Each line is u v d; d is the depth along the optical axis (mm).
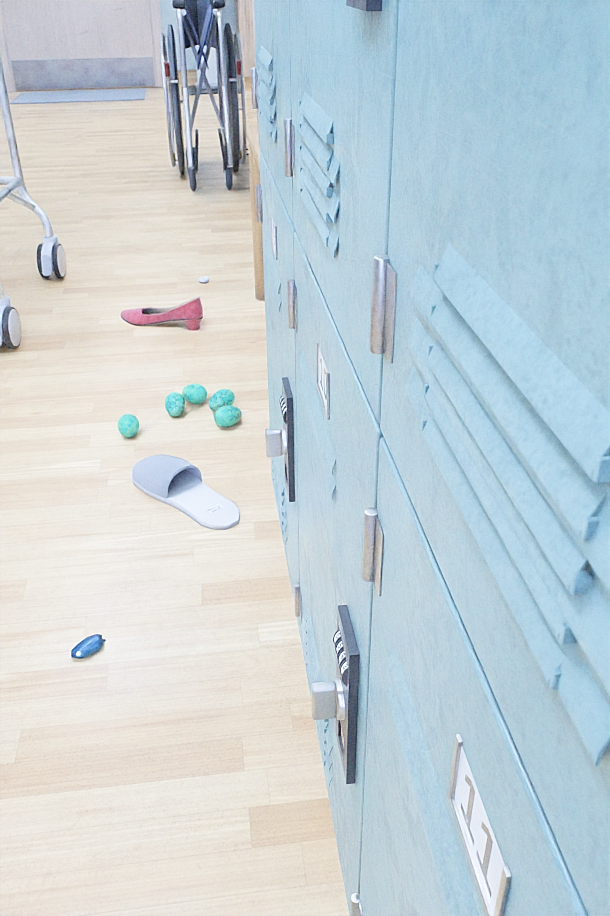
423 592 358
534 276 211
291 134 699
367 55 387
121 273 2527
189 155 3136
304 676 1104
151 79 6134
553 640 213
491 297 242
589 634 189
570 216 188
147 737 1020
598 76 170
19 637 1174
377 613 473
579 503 188
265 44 878
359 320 459
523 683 242
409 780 419
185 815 927
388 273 373
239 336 2096
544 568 211
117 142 4331
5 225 2999
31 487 1507
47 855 887
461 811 321
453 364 282
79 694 1081
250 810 931
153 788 958
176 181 3559
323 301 599
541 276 207
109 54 6013
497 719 271
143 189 3443
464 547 291
